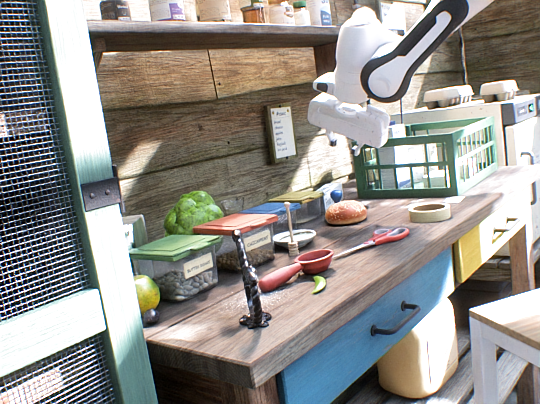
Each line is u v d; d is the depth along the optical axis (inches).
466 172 66.77
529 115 81.08
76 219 26.37
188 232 47.39
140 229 43.46
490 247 57.51
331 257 40.25
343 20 82.32
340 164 81.20
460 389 67.20
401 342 65.39
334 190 58.03
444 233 45.66
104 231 26.71
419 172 69.11
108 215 26.89
